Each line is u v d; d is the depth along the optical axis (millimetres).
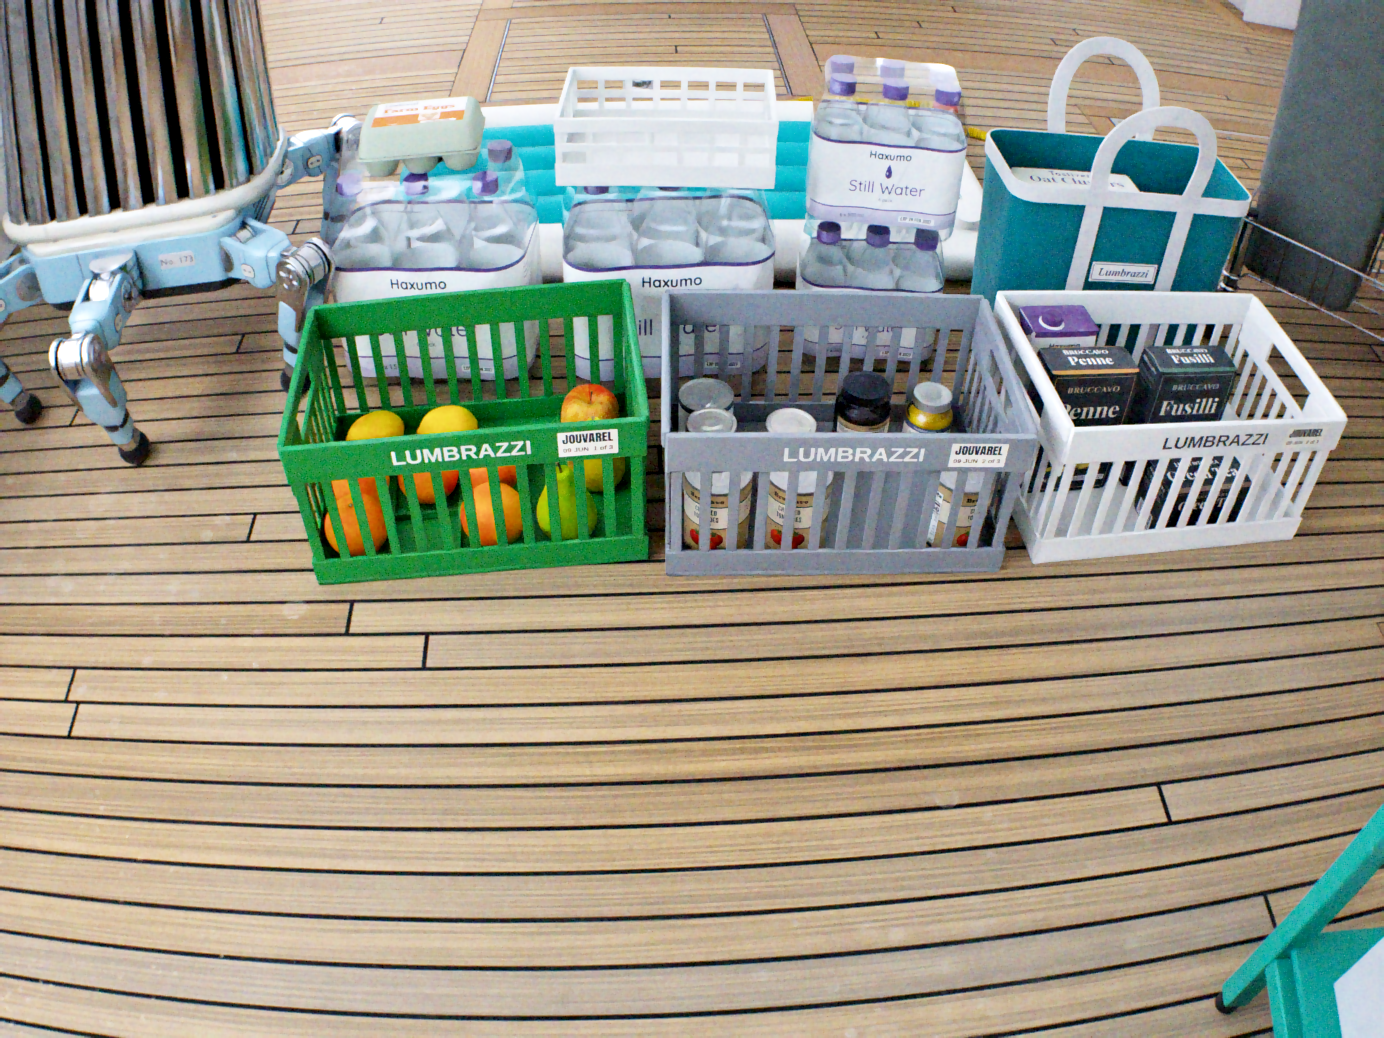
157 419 1476
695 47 2485
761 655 1234
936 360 1445
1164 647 1260
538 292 1357
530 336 1502
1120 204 1400
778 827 1081
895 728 1171
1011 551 1362
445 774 1103
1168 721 1184
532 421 1484
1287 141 1495
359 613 1247
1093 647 1258
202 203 1329
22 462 1402
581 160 1365
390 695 1169
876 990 958
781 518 1280
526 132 1929
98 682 1145
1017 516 1387
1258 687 1219
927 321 1401
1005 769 1137
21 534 1301
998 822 1091
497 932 982
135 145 1271
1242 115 2464
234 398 1513
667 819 1082
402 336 1368
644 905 1013
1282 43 2975
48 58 1135
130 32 1162
